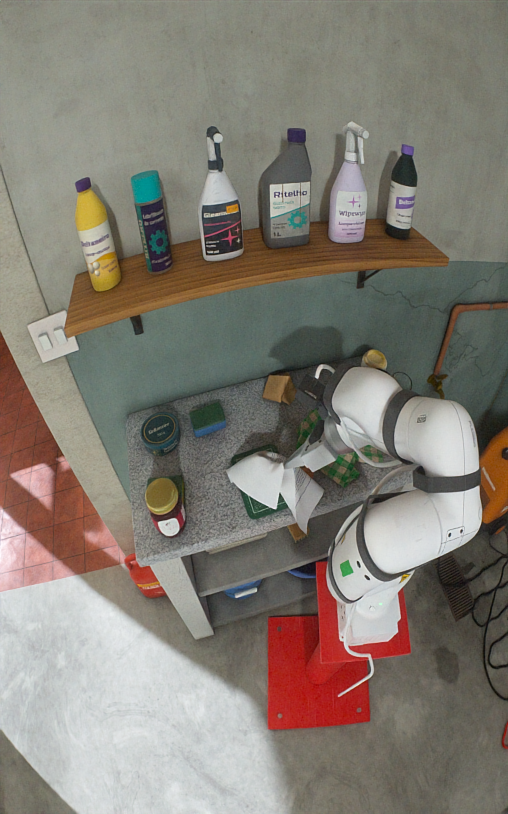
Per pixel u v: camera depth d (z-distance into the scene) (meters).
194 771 1.237
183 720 1.358
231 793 1.181
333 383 0.573
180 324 0.956
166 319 0.933
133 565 1.524
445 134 0.668
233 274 0.681
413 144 0.692
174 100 0.550
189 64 0.499
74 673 1.468
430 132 0.665
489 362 1.401
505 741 1.110
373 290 1.019
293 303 0.997
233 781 1.209
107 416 1.106
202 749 1.288
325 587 0.828
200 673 1.467
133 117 0.554
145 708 1.388
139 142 0.597
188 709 1.384
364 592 0.457
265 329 1.039
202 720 1.356
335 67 0.540
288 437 1.025
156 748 1.292
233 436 1.040
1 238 0.634
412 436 0.416
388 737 1.241
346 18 0.449
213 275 0.684
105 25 0.391
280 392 1.073
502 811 0.930
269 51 0.503
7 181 0.552
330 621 0.783
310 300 1.001
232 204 0.634
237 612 1.548
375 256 0.710
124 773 1.228
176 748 1.292
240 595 1.382
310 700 1.361
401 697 1.325
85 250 0.626
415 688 1.336
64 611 1.634
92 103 0.505
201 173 0.684
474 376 1.445
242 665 1.477
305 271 0.690
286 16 0.444
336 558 0.508
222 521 0.901
